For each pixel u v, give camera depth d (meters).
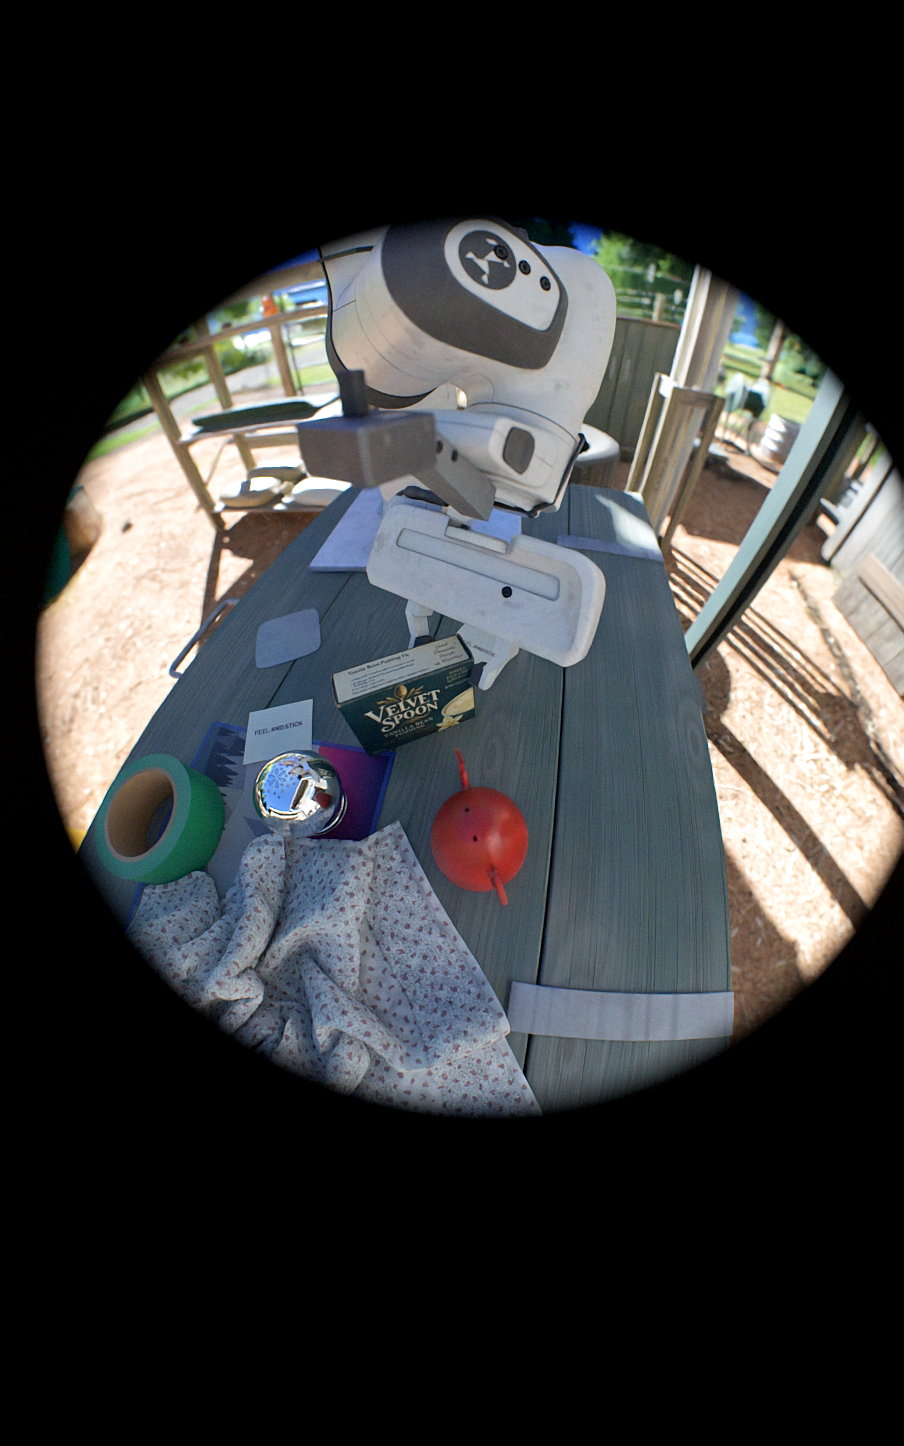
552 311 0.144
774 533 0.579
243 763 0.290
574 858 0.251
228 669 0.362
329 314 0.190
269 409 1.209
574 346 0.170
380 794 0.281
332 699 0.340
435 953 0.206
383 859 0.246
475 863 0.176
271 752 0.299
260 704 0.334
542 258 0.124
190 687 0.345
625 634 0.400
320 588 0.449
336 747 0.307
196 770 0.284
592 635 0.232
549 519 0.564
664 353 1.844
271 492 1.540
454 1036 0.156
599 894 0.234
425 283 0.116
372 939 0.209
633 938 0.213
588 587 0.202
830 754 0.884
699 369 0.990
